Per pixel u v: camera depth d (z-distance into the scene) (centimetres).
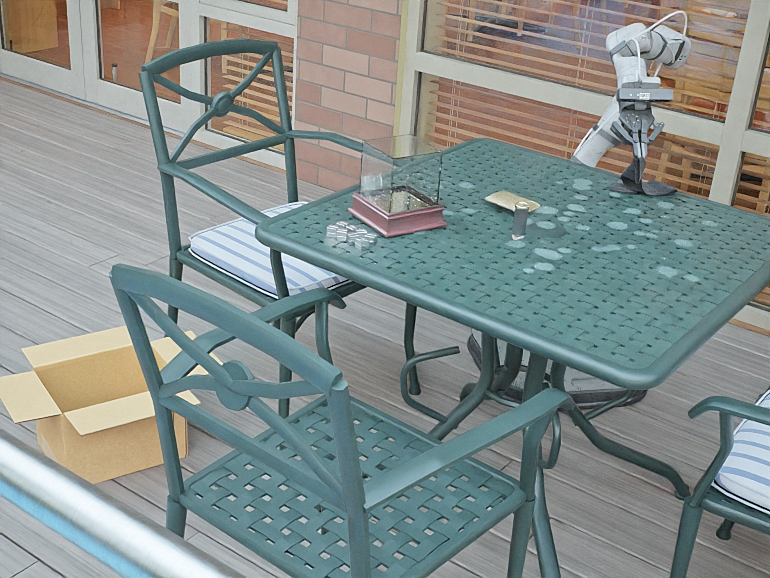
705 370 322.4
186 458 265.3
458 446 160.0
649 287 202.6
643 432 289.2
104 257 366.6
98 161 451.4
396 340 326.8
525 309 190.9
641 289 201.5
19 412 239.7
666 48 270.9
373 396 298.1
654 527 252.4
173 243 273.1
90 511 86.7
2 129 480.6
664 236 226.0
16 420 236.7
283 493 186.9
